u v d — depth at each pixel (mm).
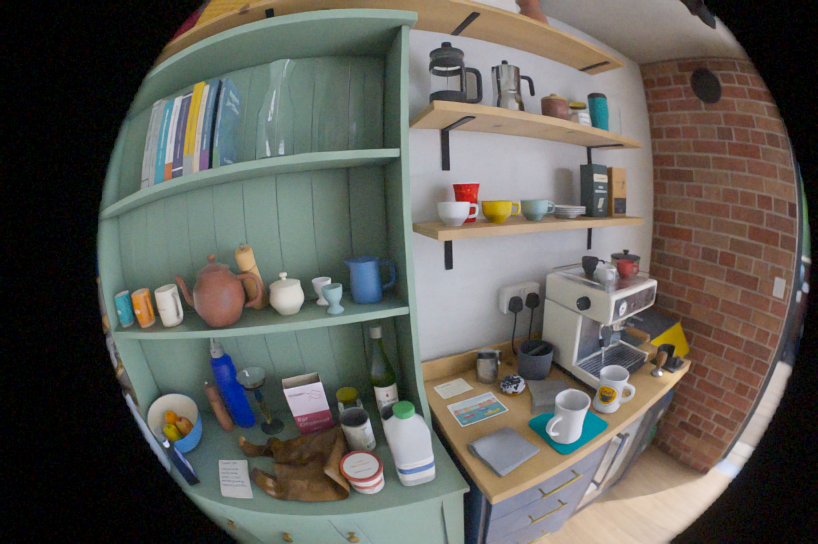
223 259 627
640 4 596
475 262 974
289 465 508
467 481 608
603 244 1222
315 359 779
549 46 836
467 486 539
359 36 562
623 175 1013
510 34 776
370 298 688
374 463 533
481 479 532
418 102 803
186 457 369
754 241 781
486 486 510
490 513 543
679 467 998
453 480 560
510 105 757
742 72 526
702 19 320
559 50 857
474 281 985
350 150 563
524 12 763
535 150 993
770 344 630
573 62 946
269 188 655
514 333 1023
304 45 538
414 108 803
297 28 444
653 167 1325
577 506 850
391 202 728
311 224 719
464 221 832
